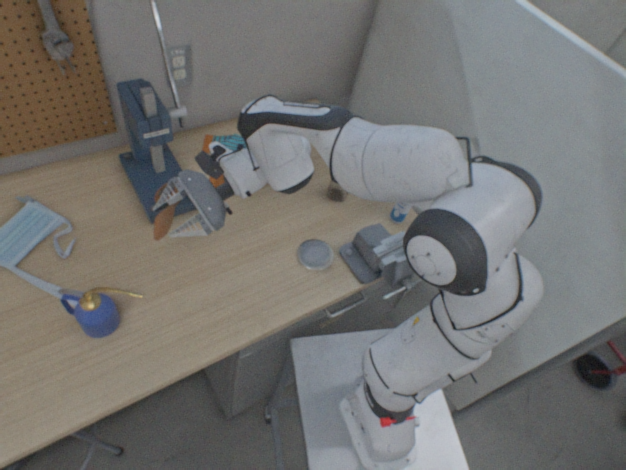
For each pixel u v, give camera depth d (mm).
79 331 941
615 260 1019
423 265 513
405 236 533
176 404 1729
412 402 863
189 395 1757
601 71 907
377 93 1525
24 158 1148
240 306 1040
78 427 848
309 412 1022
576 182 1034
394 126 591
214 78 1272
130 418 1672
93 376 893
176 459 1618
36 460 1543
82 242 1068
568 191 1058
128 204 1157
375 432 943
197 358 950
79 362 904
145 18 1036
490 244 498
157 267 1063
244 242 1149
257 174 860
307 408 1027
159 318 989
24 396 850
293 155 780
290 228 1202
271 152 768
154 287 1031
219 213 838
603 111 930
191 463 1619
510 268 546
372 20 1422
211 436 1683
